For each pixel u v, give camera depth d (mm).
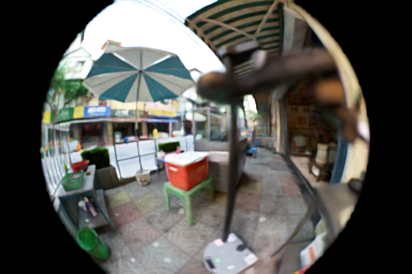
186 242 568
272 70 147
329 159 844
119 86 1412
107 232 347
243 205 1057
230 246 423
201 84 220
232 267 232
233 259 300
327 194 135
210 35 965
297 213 601
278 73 137
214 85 215
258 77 188
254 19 540
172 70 1343
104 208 558
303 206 647
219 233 676
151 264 244
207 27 793
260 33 819
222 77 203
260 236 532
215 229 733
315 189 214
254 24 648
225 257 329
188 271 254
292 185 1185
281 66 121
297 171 1589
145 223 713
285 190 1128
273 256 252
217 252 382
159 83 1848
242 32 805
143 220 748
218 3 339
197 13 513
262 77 171
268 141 4700
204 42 988
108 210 667
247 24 680
